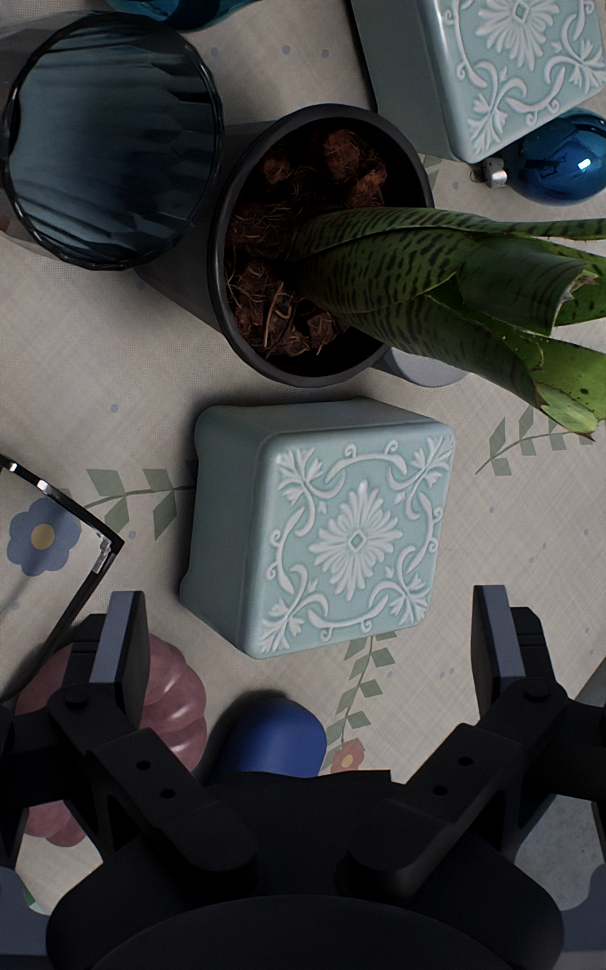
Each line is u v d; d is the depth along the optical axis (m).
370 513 0.651
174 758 0.224
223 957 0.159
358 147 0.541
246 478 0.616
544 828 0.989
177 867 0.203
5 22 0.527
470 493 0.798
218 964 0.158
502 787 0.222
